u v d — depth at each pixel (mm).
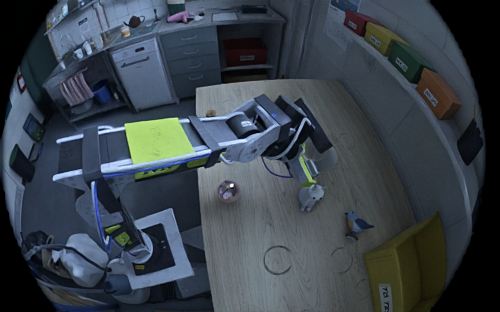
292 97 778
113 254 1125
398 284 258
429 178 421
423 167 450
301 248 458
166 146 205
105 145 173
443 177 353
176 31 1275
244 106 304
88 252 891
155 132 213
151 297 982
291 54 1447
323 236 473
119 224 236
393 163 614
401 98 514
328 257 439
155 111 1946
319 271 420
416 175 488
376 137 670
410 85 337
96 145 157
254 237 478
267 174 581
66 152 141
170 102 1988
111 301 896
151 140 202
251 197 541
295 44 1321
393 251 303
